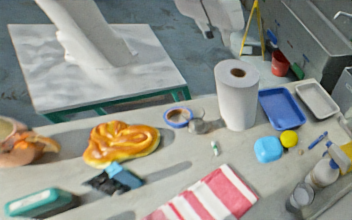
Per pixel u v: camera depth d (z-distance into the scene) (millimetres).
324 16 1634
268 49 2399
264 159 604
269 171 611
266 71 2182
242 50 2234
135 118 546
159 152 519
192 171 524
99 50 583
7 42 1294
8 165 374
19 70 1225
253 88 517
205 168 541
